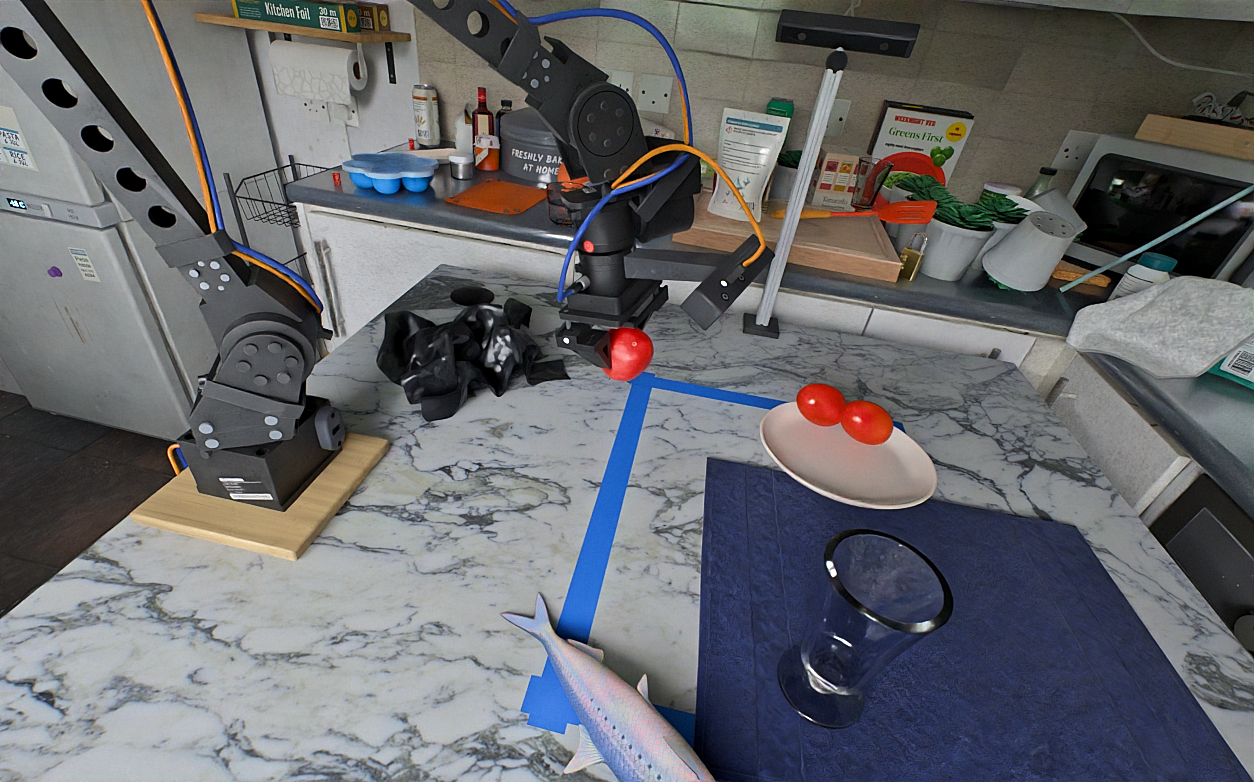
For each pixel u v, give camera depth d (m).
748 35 1.370
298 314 0.468
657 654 0.454
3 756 0.355
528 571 0.508
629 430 0.693
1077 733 0.431
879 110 1.398
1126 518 0.649
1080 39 1.244
